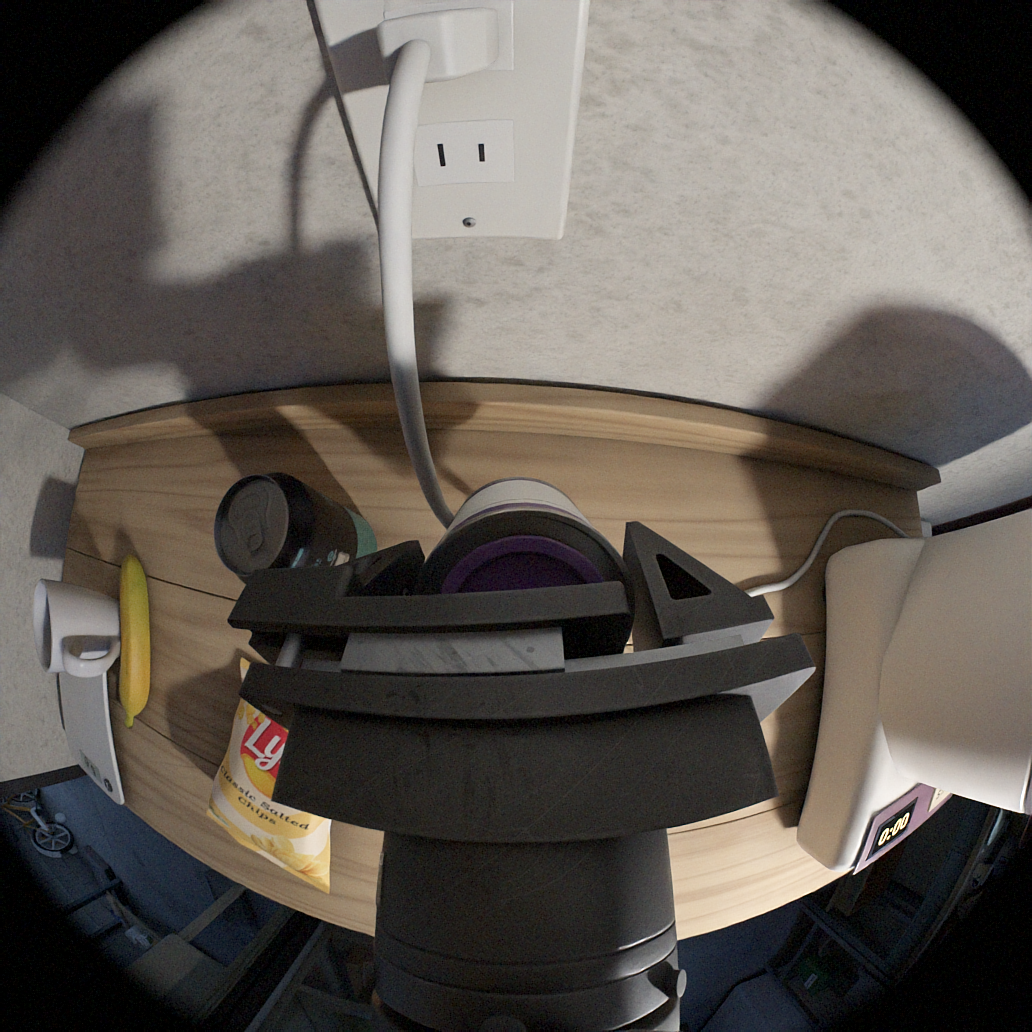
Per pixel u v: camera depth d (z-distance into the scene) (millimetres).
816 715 208
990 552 85
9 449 135
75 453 258
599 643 65
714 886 175
